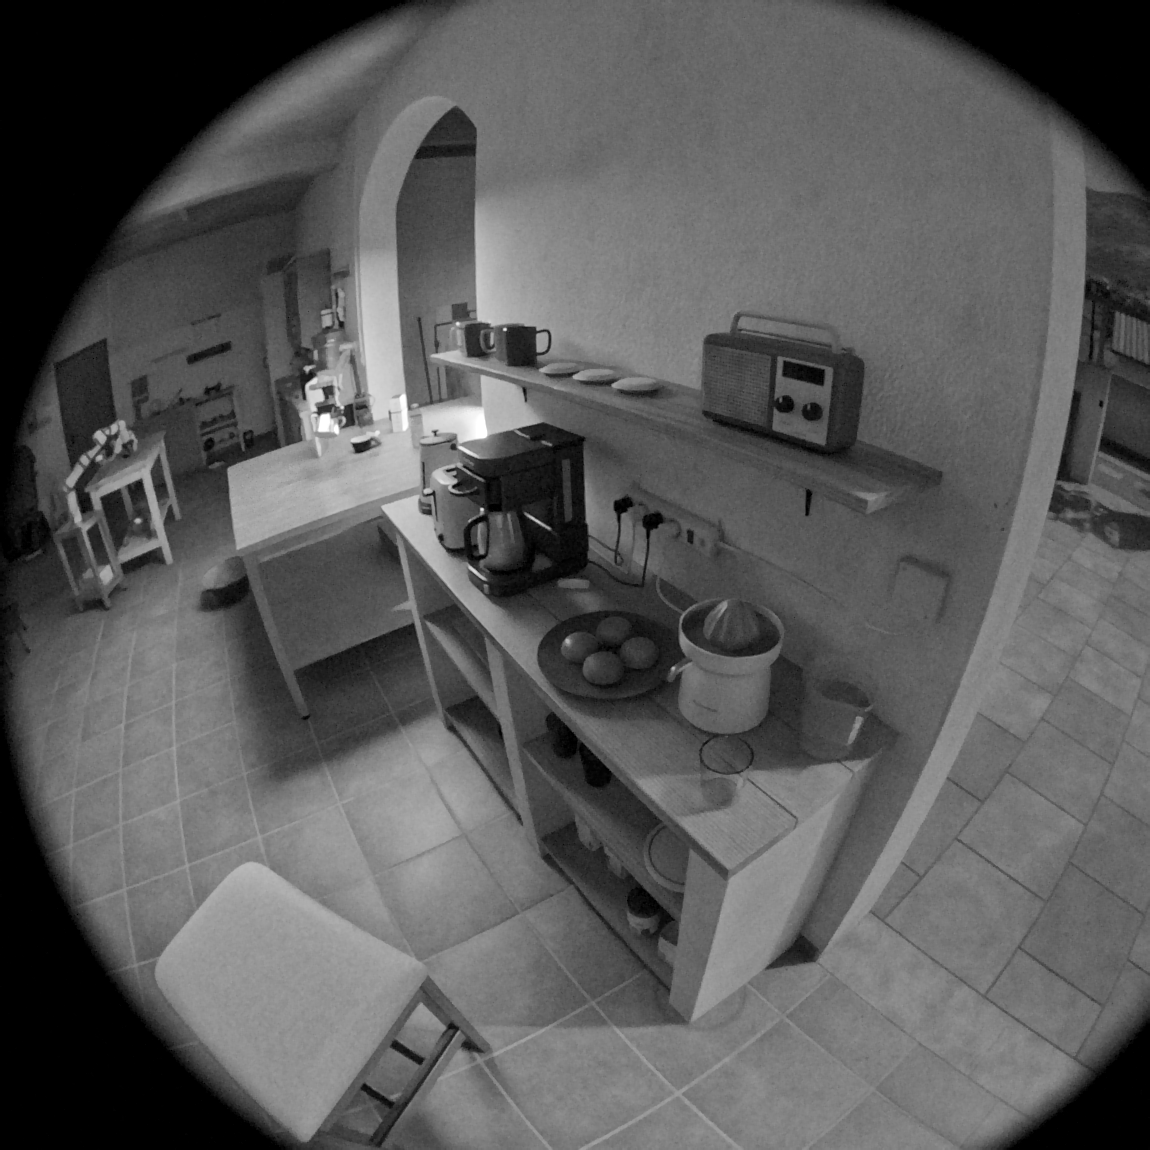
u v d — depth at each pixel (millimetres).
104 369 4114
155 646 2547
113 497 4892
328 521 1939
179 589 3081
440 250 4147
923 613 830
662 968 1335
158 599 2973
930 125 510
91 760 1758
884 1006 1259
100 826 1480
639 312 1141
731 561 1193
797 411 755
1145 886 1370
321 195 3472
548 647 1145
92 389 4096
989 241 546
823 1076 1098
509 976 1379
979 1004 1196
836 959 1416
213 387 5135
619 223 1077
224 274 4713
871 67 511
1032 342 566
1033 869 1573
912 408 757
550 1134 968
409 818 1834
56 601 2938
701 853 798
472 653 1771
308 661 2158
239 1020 628
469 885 1633
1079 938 1289
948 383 694
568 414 1495
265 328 4479
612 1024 1270
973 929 1427
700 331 1031
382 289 2997
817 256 770
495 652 1329
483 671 1701
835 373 692
